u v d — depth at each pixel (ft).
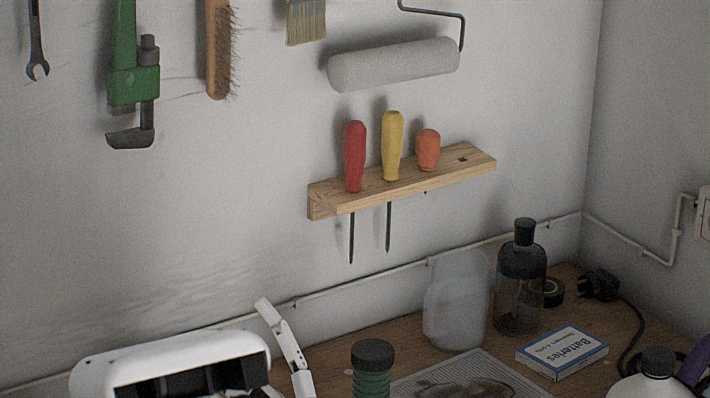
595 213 8.795
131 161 7.234
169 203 7.426
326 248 8.020
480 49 8.059
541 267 8.164
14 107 6.827
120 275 7.433
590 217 8.788
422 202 8.239
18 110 6.842
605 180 8.669
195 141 7.374
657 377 7.108
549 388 7.931
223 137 7.446
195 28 7.149
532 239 8.158
